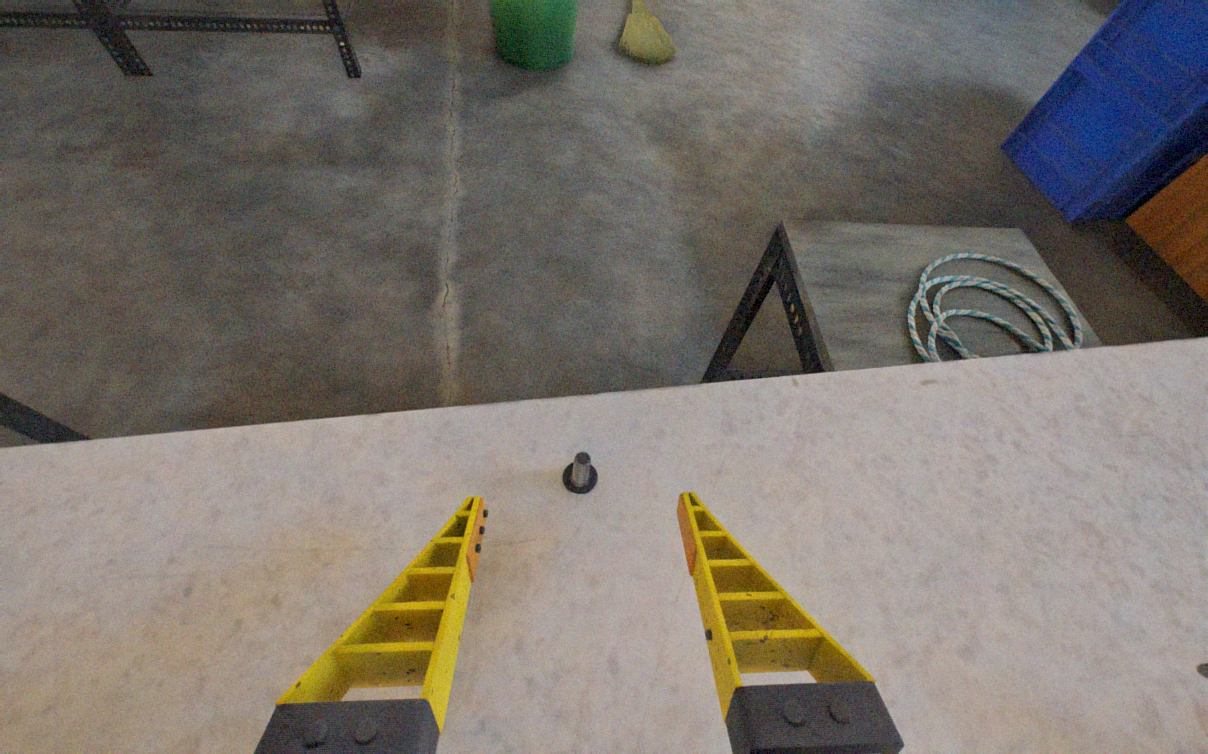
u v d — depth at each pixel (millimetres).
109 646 148
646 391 212
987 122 1864
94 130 1398
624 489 188
